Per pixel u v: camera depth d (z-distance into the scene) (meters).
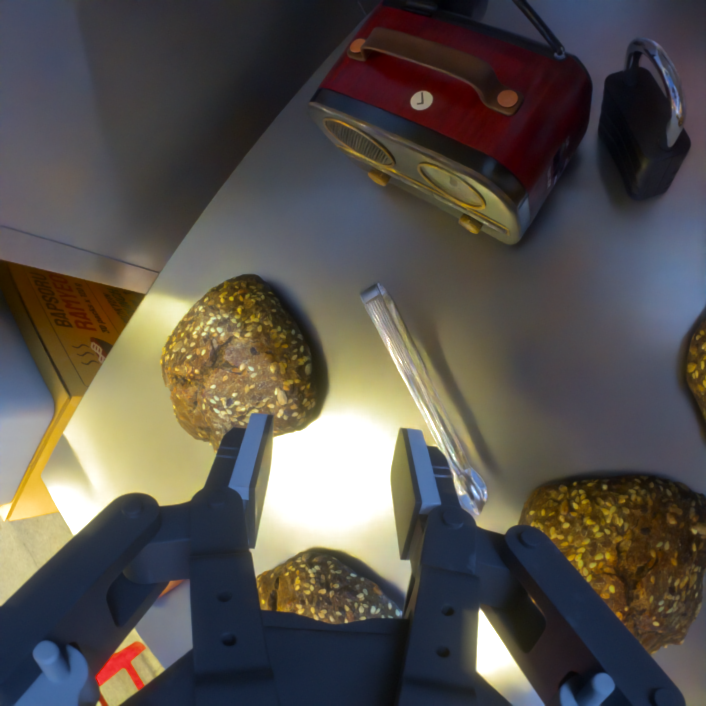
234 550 0.092
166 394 0.339
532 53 0.175
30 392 0.527
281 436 0.302
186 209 0.376
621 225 0.236
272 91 0.348
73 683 0.064
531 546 0.103
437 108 0.189
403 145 0.196
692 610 0.196
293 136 0.314
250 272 0.318
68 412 0.565
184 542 0.098
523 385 0.251
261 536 0.303
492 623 0.108
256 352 0.274
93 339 0.682
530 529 0.109
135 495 0.101
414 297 0.276
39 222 0.279
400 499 0.135
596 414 0.236
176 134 0.315
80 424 0.375
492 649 0.246
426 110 0.191
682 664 0.205
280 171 0.315
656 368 0.226
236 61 0.303
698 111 0.220
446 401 0.266
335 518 0.285
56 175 0.266
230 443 0.133
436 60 0.173
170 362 0.289
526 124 0.178
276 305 0.289
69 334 0.643
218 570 0.081
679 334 0.223
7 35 0.176
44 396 0.544
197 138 0.331
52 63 0.210
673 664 0.208
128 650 1.564
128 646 1.592
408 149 0.196
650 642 0.193
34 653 0.061
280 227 0.312
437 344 0.269
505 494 0.251
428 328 0.272
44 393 0.547
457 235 0.269
